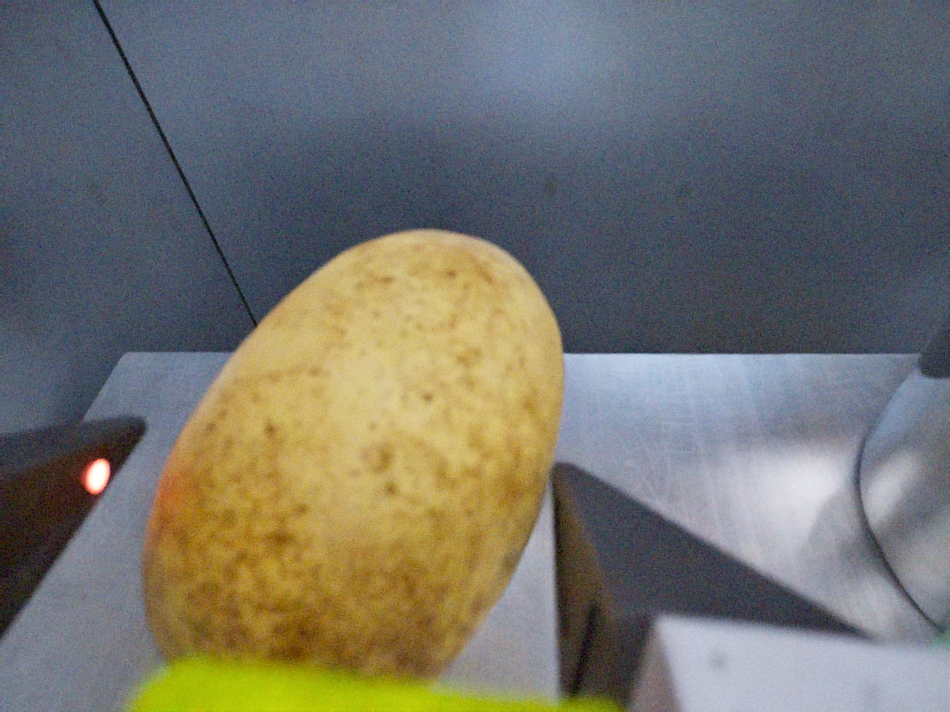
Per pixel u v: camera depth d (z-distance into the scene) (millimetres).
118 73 320
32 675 205
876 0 277
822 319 420
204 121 347
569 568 83
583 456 244
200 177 375
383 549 89
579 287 416
